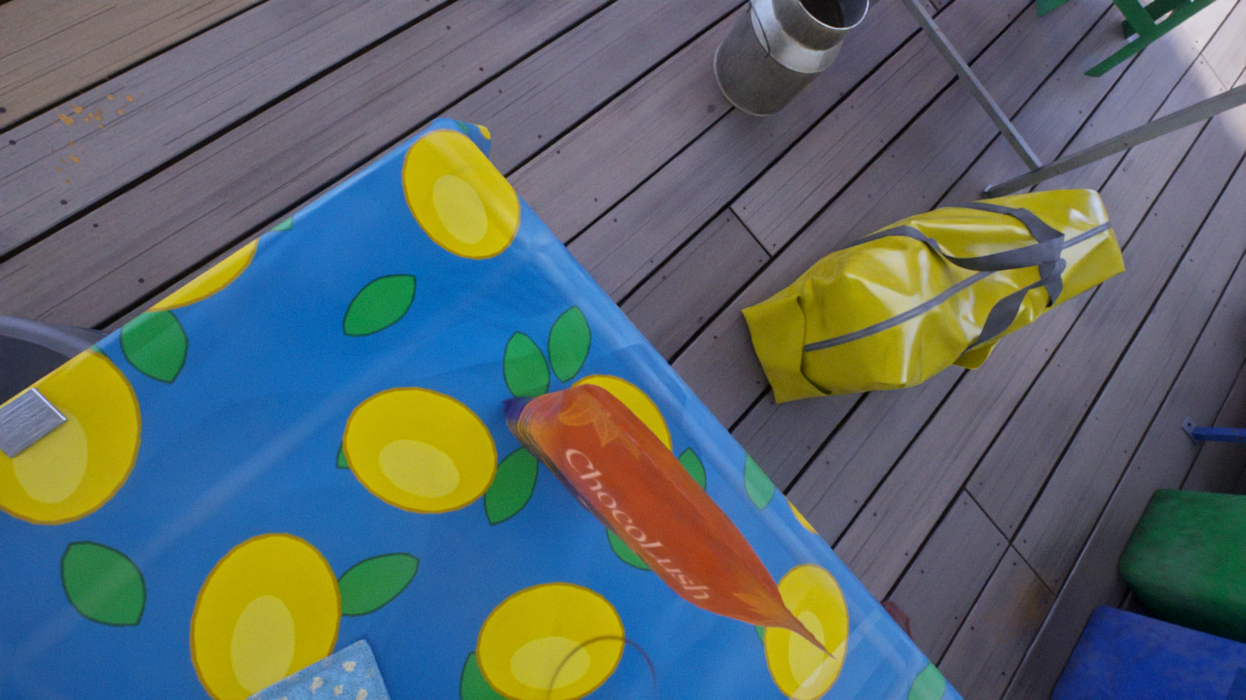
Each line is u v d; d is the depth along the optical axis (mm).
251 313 254
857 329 891
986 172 1463
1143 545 1381
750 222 1214
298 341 258
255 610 238
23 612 215
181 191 893
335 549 250
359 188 276
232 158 922
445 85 1052
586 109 1136
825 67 1106
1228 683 1065
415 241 281
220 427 244
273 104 965
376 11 1033
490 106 1074
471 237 290
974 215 1079
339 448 257
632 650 283
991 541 1284
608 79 1162
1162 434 1519
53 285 824
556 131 1108
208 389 245
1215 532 1289
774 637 308
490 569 268
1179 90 1792
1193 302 1647
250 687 233
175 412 240
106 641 221
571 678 272
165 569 231
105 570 225
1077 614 1333
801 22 1004
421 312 277
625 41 1189
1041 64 1597
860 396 1237
